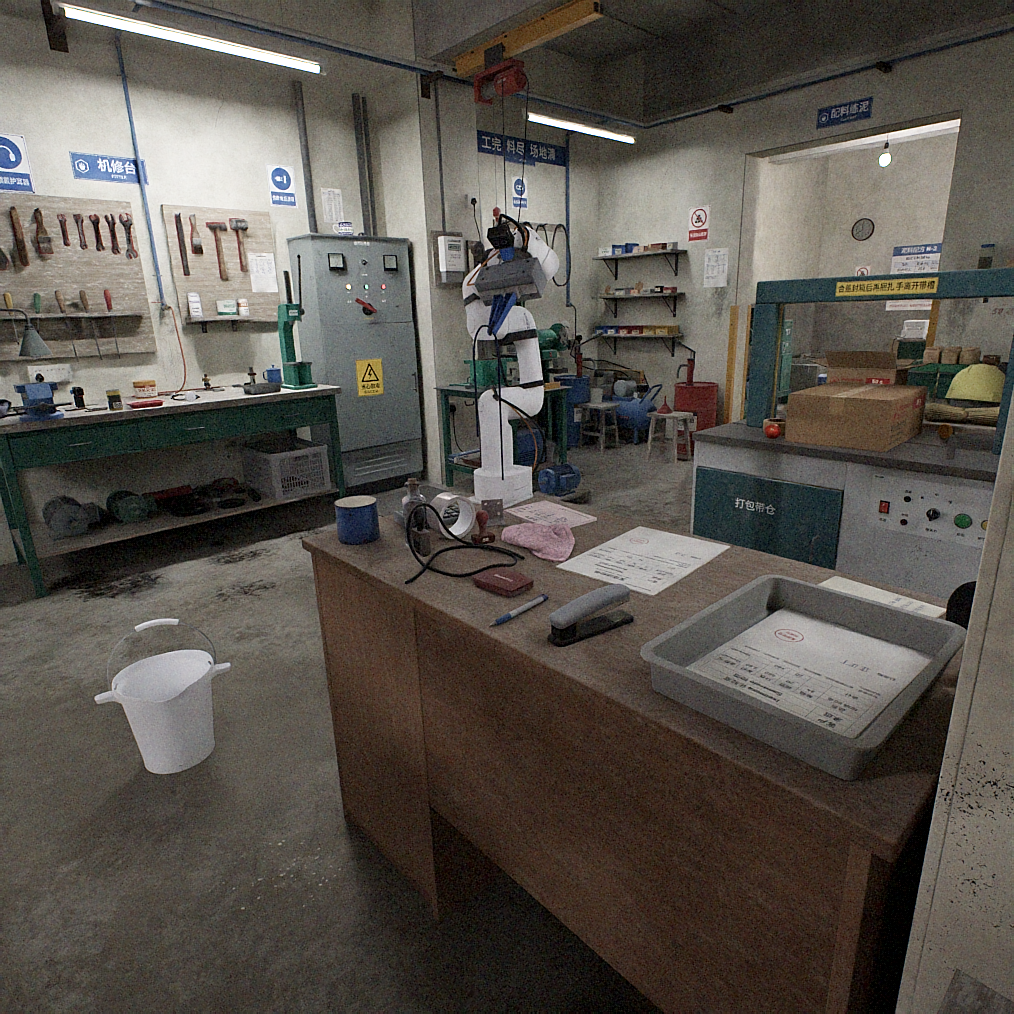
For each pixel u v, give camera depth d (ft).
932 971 1.958
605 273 20.183
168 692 6.504
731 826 2.414
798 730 2.236
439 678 3.766
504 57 12.565
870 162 27.968
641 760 2.689
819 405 7.079
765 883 2.355
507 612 3.469
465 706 3.621
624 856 2.898
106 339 11.813
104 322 11.743
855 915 2.108
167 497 12.893
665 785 2.618
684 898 2.677
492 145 16.792
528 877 3.522
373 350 14.341
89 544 10.401
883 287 6.895
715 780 2.423
